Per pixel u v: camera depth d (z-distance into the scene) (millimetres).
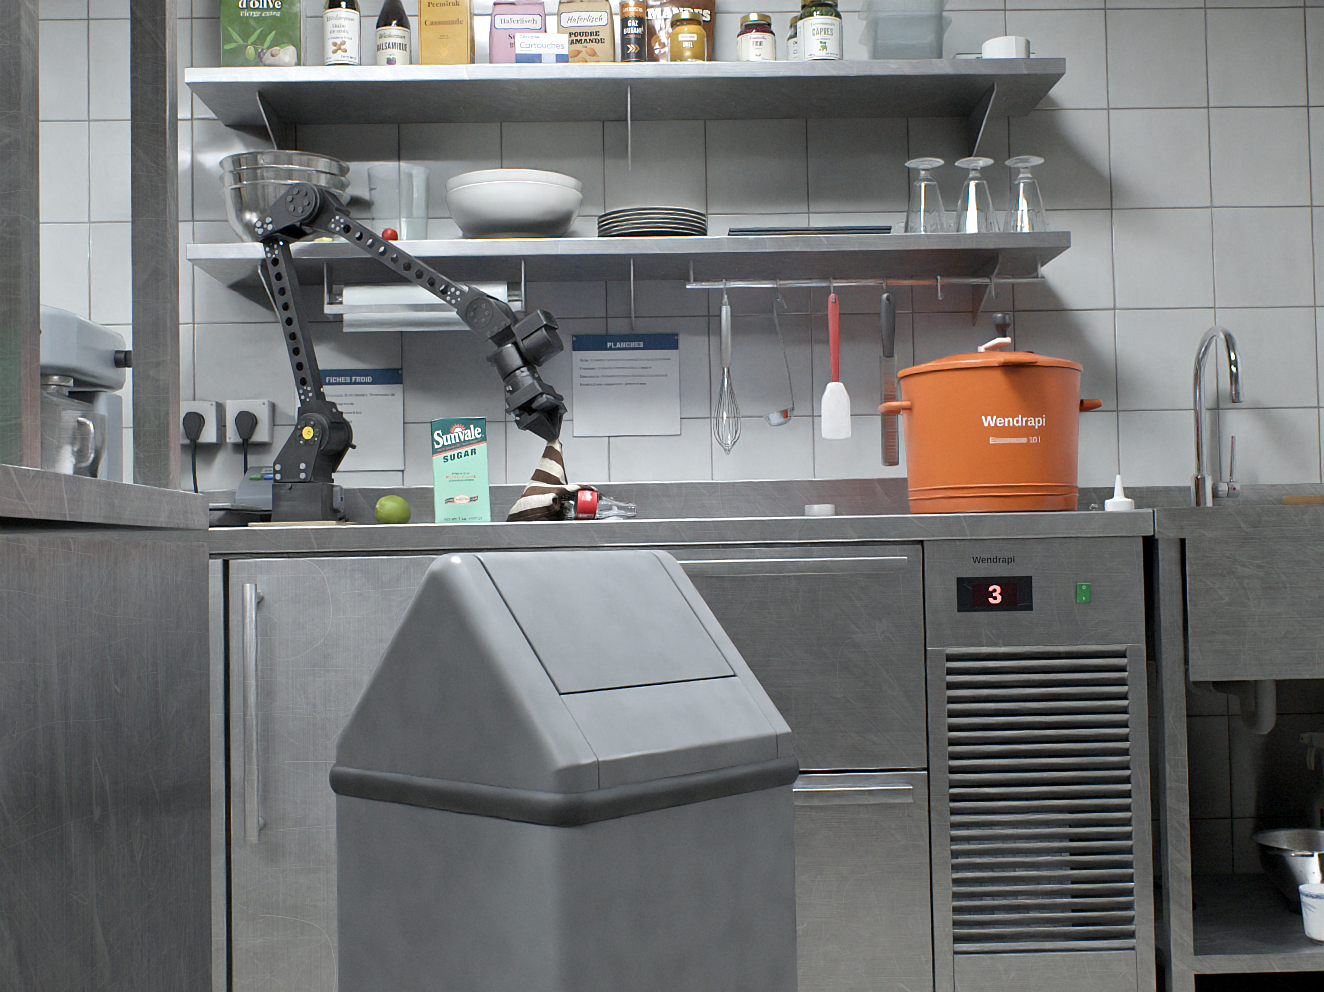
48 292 3074
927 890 2444
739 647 2451
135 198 1241
